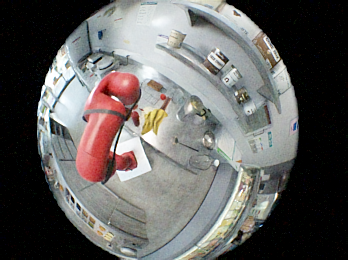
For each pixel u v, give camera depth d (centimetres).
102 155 11.2
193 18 14.9
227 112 68.7
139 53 63.7
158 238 68.8
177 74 67.1
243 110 40.2
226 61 24.7
